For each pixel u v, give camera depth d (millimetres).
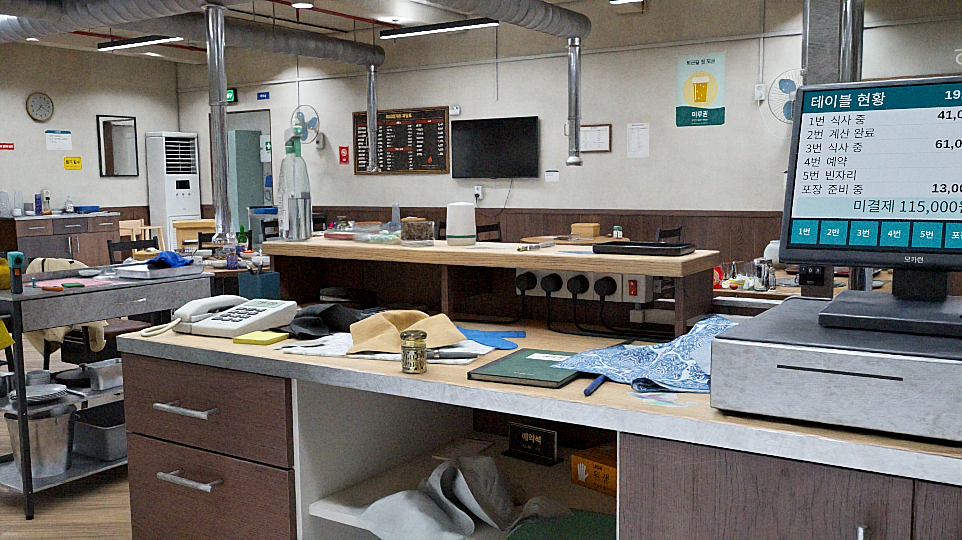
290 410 1531
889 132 1231
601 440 1832
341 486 1636
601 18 7734
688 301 1556
